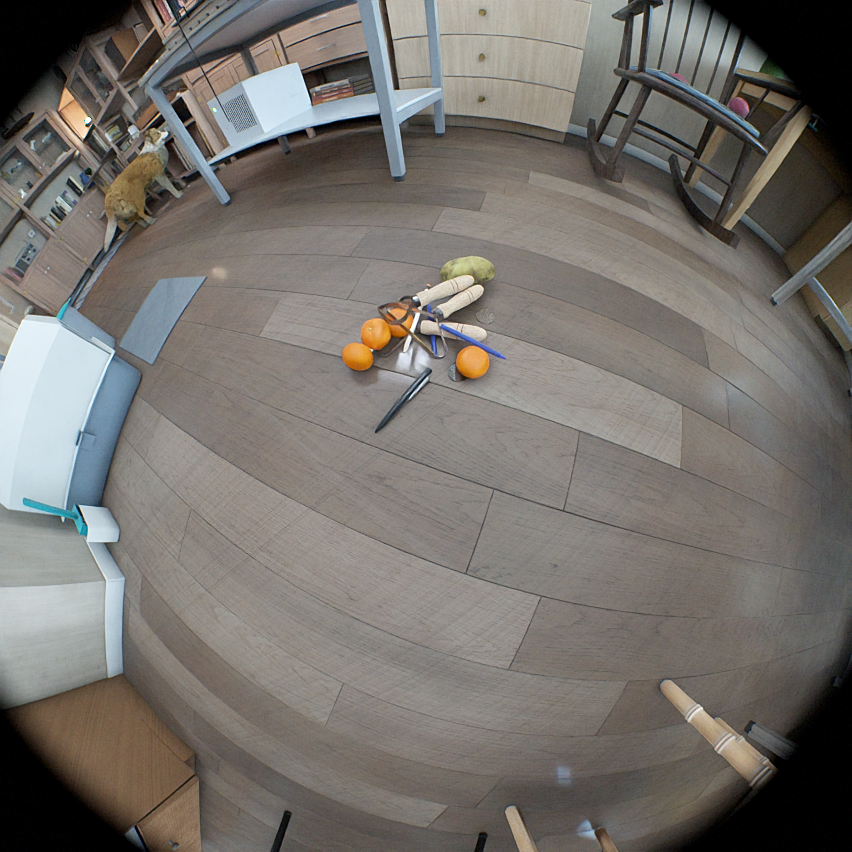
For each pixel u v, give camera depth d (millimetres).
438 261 491
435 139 744
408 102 436
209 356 497
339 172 706
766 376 319
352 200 615
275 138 1178
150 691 258
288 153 912
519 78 465
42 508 200
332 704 273
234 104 401
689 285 420
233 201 795
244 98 387
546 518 333
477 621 302
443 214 544
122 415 484
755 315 371
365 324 394
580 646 265
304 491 383
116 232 1428
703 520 282
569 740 201
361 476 381
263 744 235
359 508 367
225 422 438
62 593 178
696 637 214
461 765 212
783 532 208
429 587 324
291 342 471
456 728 244
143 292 700
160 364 526
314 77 698
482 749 222
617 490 328
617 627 263
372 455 388
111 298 812
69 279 1029
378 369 429
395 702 270
